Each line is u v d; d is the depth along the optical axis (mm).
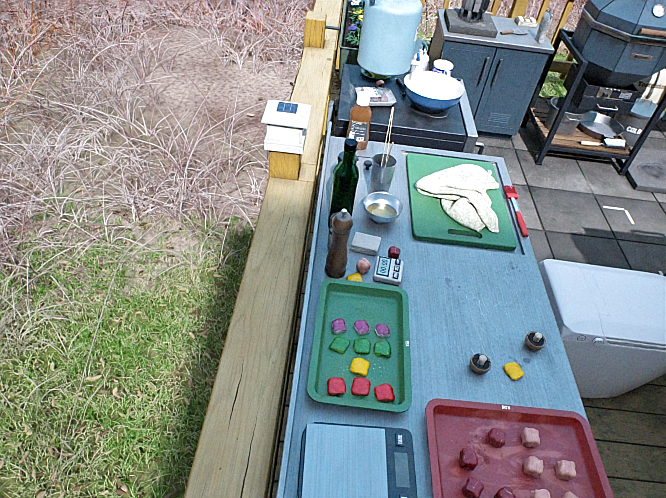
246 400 1000
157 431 2241
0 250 2642
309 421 983
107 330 2557
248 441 941
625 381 1997
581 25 3112
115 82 4417
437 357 1123
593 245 2893
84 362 2410
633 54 2905
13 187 3132
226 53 4655
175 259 2978
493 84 3297
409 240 1412
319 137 1725
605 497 907
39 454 2066
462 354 1136
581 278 1972
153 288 2786
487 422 1018
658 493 1884
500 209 1530
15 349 2397
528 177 3329
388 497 879
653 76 3757
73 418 2165
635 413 2121
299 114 1410
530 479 943
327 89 1985
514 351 1157
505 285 1307
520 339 1184
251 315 1152
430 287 1274
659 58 2915
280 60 5012
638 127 3629
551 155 3563
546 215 3050
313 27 2206
